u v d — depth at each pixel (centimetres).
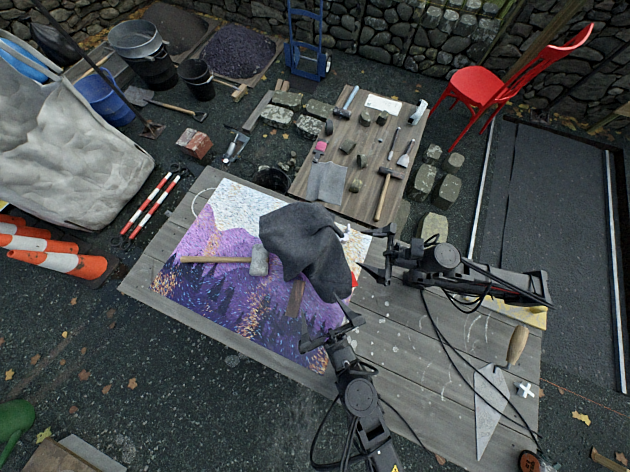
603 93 202.4
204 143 198.1
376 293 76.1
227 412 134.9
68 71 228.6
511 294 55.4
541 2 174.0
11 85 154.7
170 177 195.1
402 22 216.8
